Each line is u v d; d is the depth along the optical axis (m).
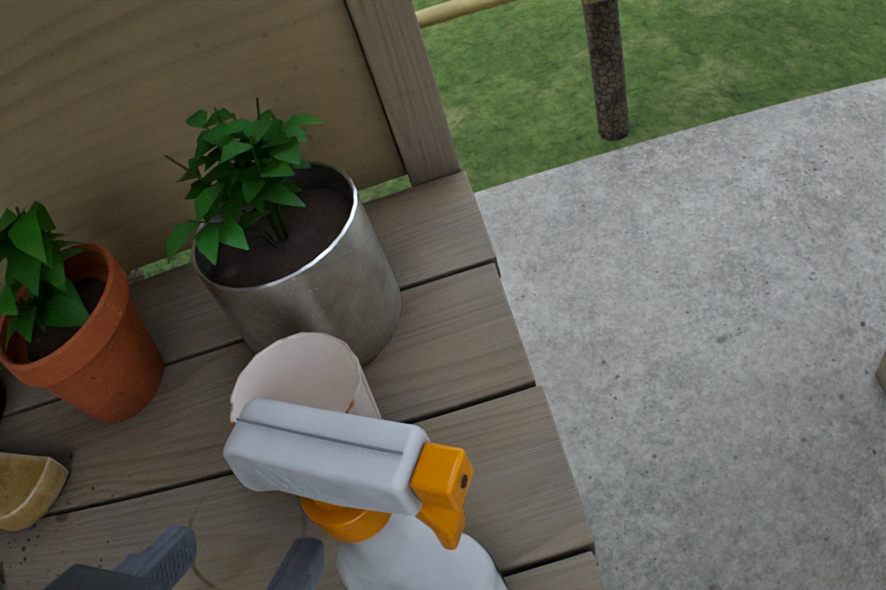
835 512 1.112
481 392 0.479
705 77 2.060
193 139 0.578
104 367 0.484
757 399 1.318
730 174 1.752
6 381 0.610
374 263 0.491
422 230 0.601
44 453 0.534
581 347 1.512
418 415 0.479
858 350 1.318
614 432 1.357
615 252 1.669
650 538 1.193
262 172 0.428
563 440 1.374
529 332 1.574
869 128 1.745
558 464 0.429
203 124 0.440
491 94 2.247
